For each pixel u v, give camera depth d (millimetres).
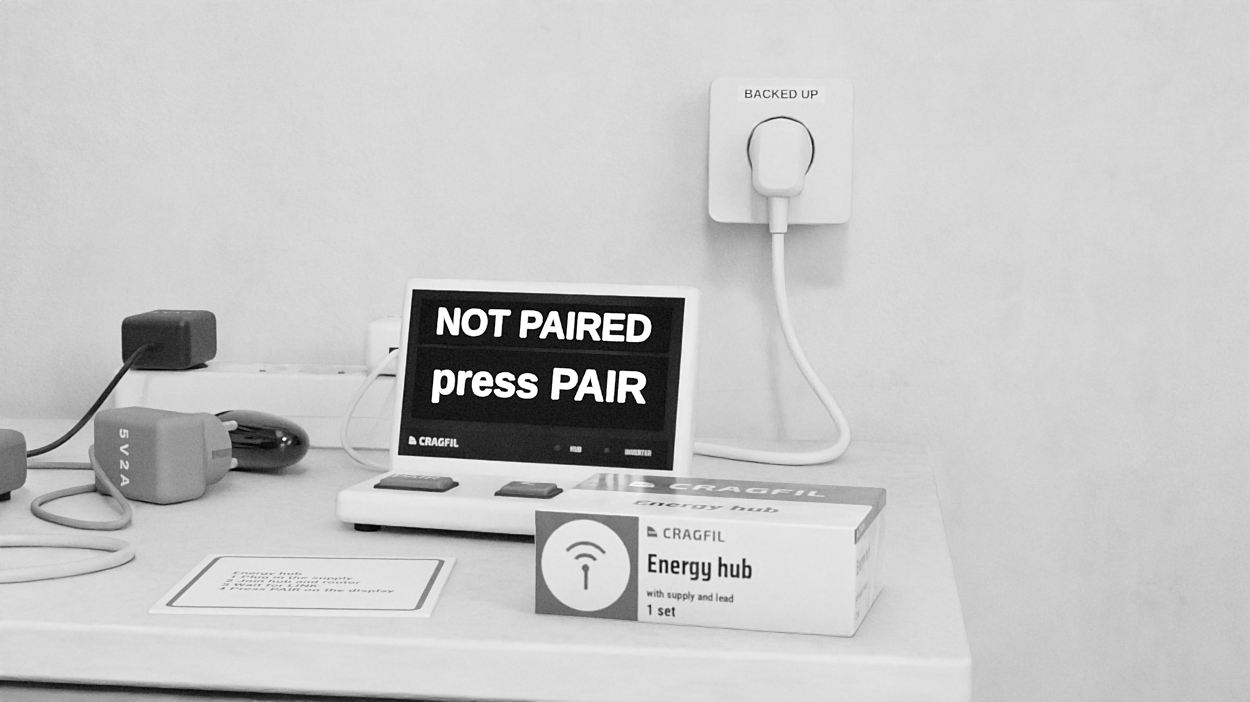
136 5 1220
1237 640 1184
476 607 744
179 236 1233
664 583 719
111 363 1247
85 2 1223
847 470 1065
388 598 750
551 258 1207
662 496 756
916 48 1167
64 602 744
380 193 1215
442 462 931
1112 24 1153
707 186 1191
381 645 698
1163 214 1161
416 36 1201
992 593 1198
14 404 1258
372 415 1113
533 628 713
